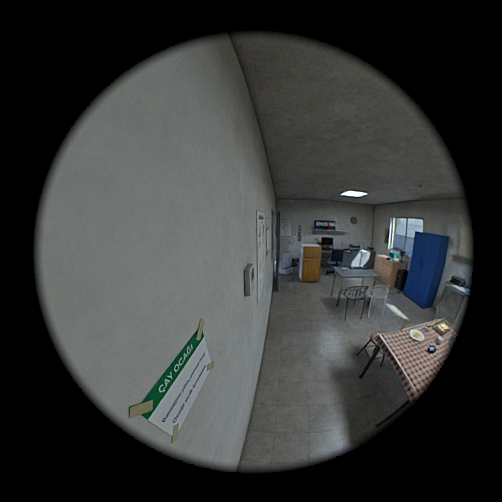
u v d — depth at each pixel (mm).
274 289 3945
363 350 1573
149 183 146
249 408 877
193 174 241
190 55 112
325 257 5717
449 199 1329
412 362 582
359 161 1462
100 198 85
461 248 1041
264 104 731
